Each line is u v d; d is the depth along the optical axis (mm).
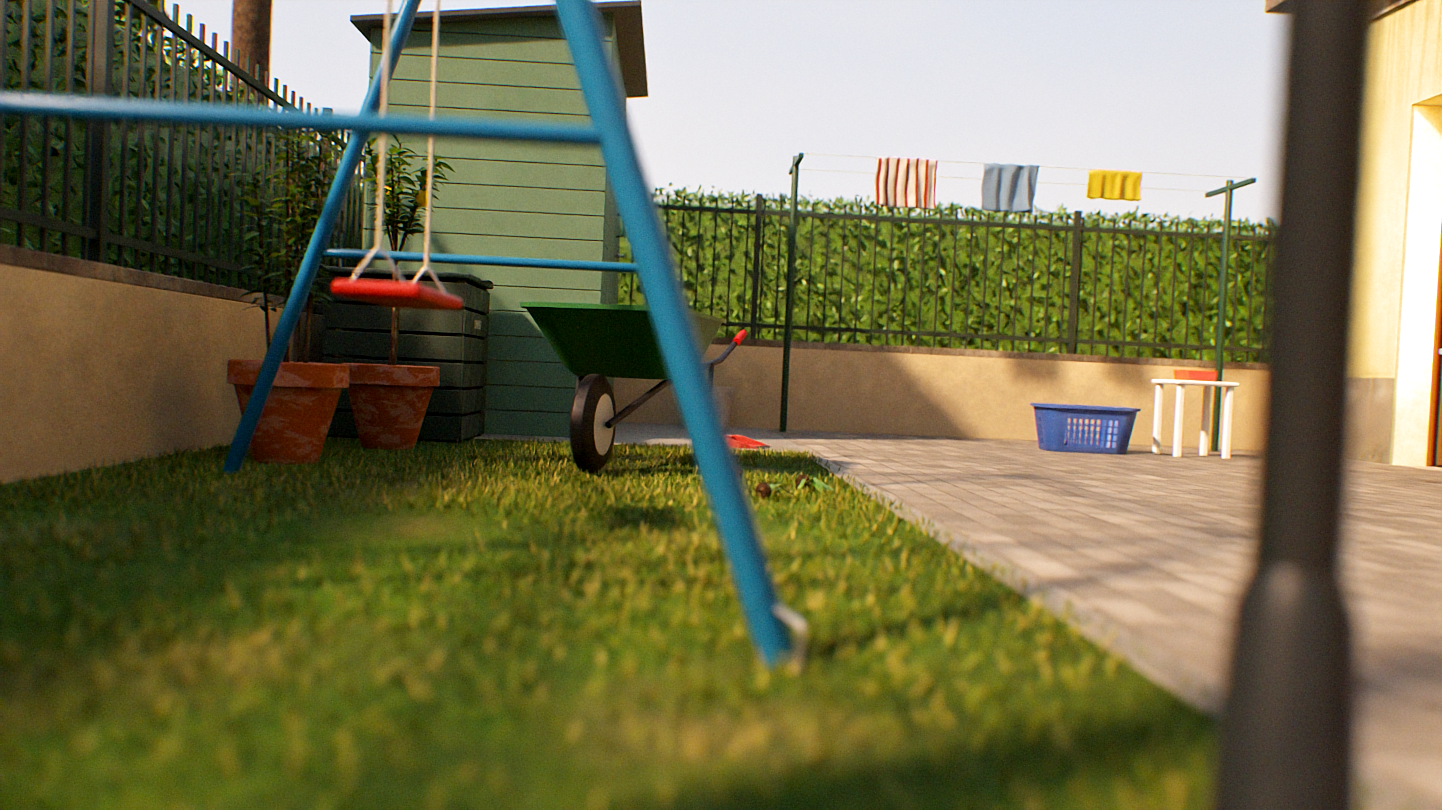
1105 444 6412
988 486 4028
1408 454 6715
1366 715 1310
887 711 1161
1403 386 6702
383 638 1454
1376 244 6930
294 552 2048
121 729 1062
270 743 1046
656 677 1331
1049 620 1761
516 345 5639
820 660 1446
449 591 1761
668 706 1198
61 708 1085
